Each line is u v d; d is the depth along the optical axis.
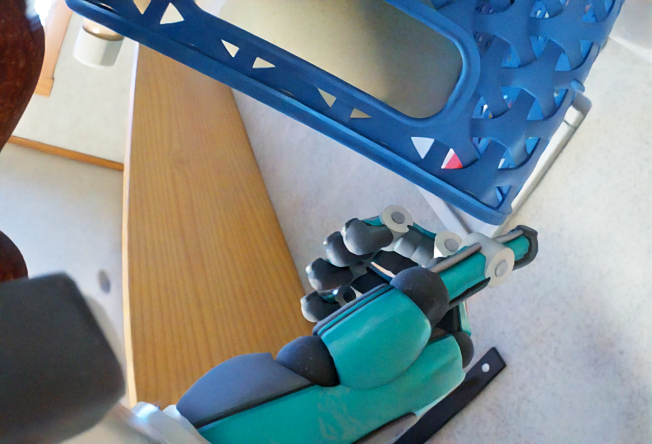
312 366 0.100
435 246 0.137
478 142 0.255
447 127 0.168
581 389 0.357
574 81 0.160
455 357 0.115
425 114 0.282
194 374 0.519
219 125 1.053
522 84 0.161
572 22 0.150
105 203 2.249
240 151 1.005
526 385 0.404
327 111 0.167
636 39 0.243
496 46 0.157
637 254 0.342
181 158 0.866
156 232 0.675
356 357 0.101
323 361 0.101
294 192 0.843
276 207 0.889
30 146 2.221
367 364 0.101
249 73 0.162
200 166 0.878
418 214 0.576
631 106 0.366
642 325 0.325
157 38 0.156
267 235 0.814
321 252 0.733
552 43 0.155
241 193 0.877
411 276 0.113
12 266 0.174
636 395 0.313
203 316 0.598
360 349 0.101
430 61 0.255
